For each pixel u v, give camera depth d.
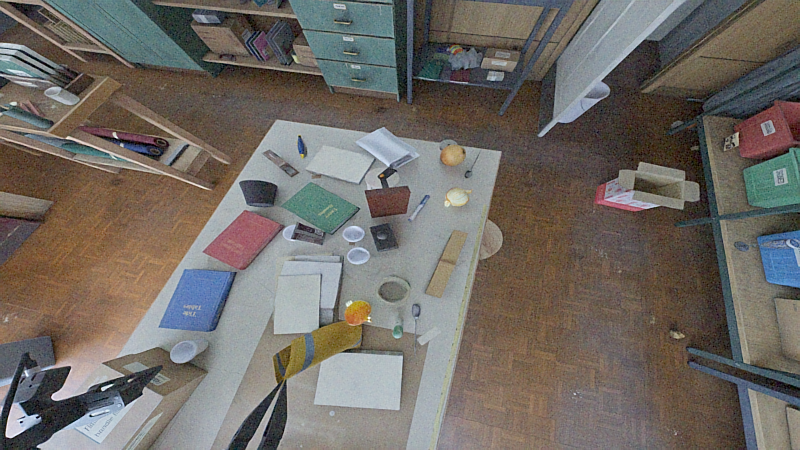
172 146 1.383
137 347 0.522
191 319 0.520
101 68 1.992
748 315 0.986
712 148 1.295
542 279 1.267
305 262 0.563
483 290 1.253
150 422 0.409
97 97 0.900
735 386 1.072
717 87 1.604
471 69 1.521
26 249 1.404
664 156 1.533
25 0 1.506
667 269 1.270
